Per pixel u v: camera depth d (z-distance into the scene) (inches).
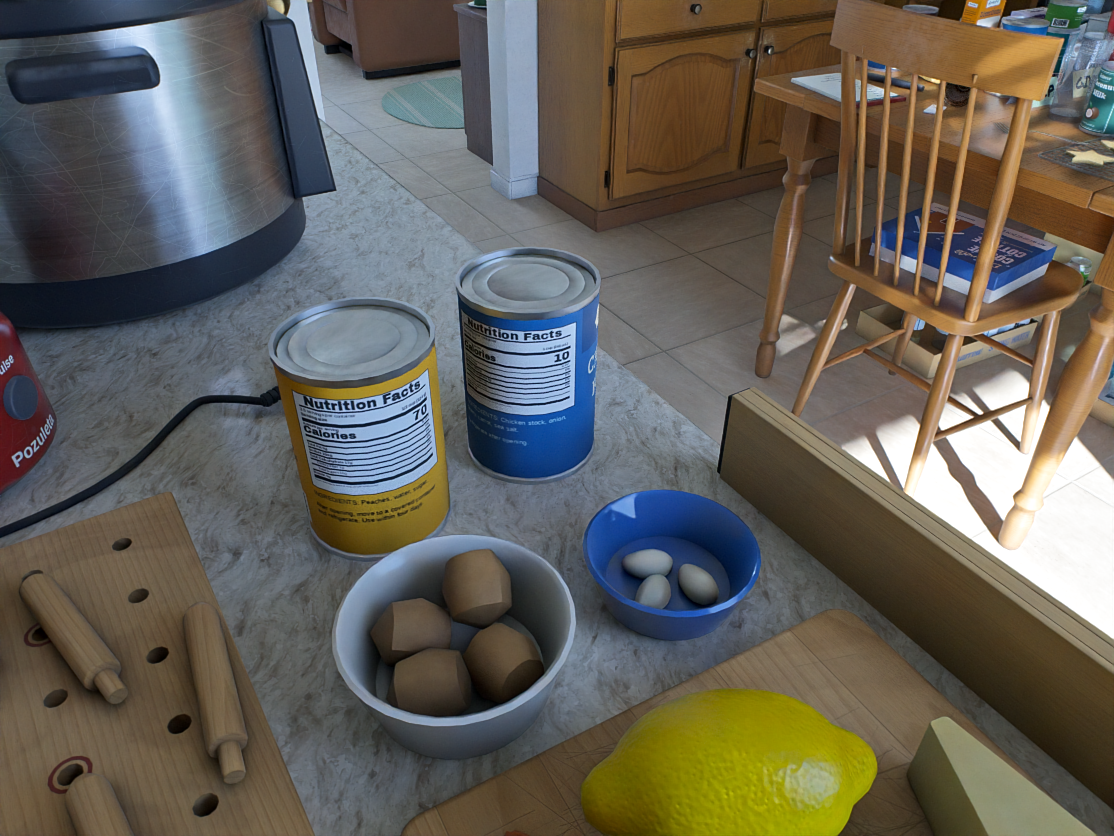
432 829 11.66
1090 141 56.07
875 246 65.57
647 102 109.42
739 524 16.04
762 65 116.11
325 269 27.28
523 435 17.87
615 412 20.90
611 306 99.68
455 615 14.03
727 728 10.40
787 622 15.53
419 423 15.52
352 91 174.19
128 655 14.22
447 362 22.75
